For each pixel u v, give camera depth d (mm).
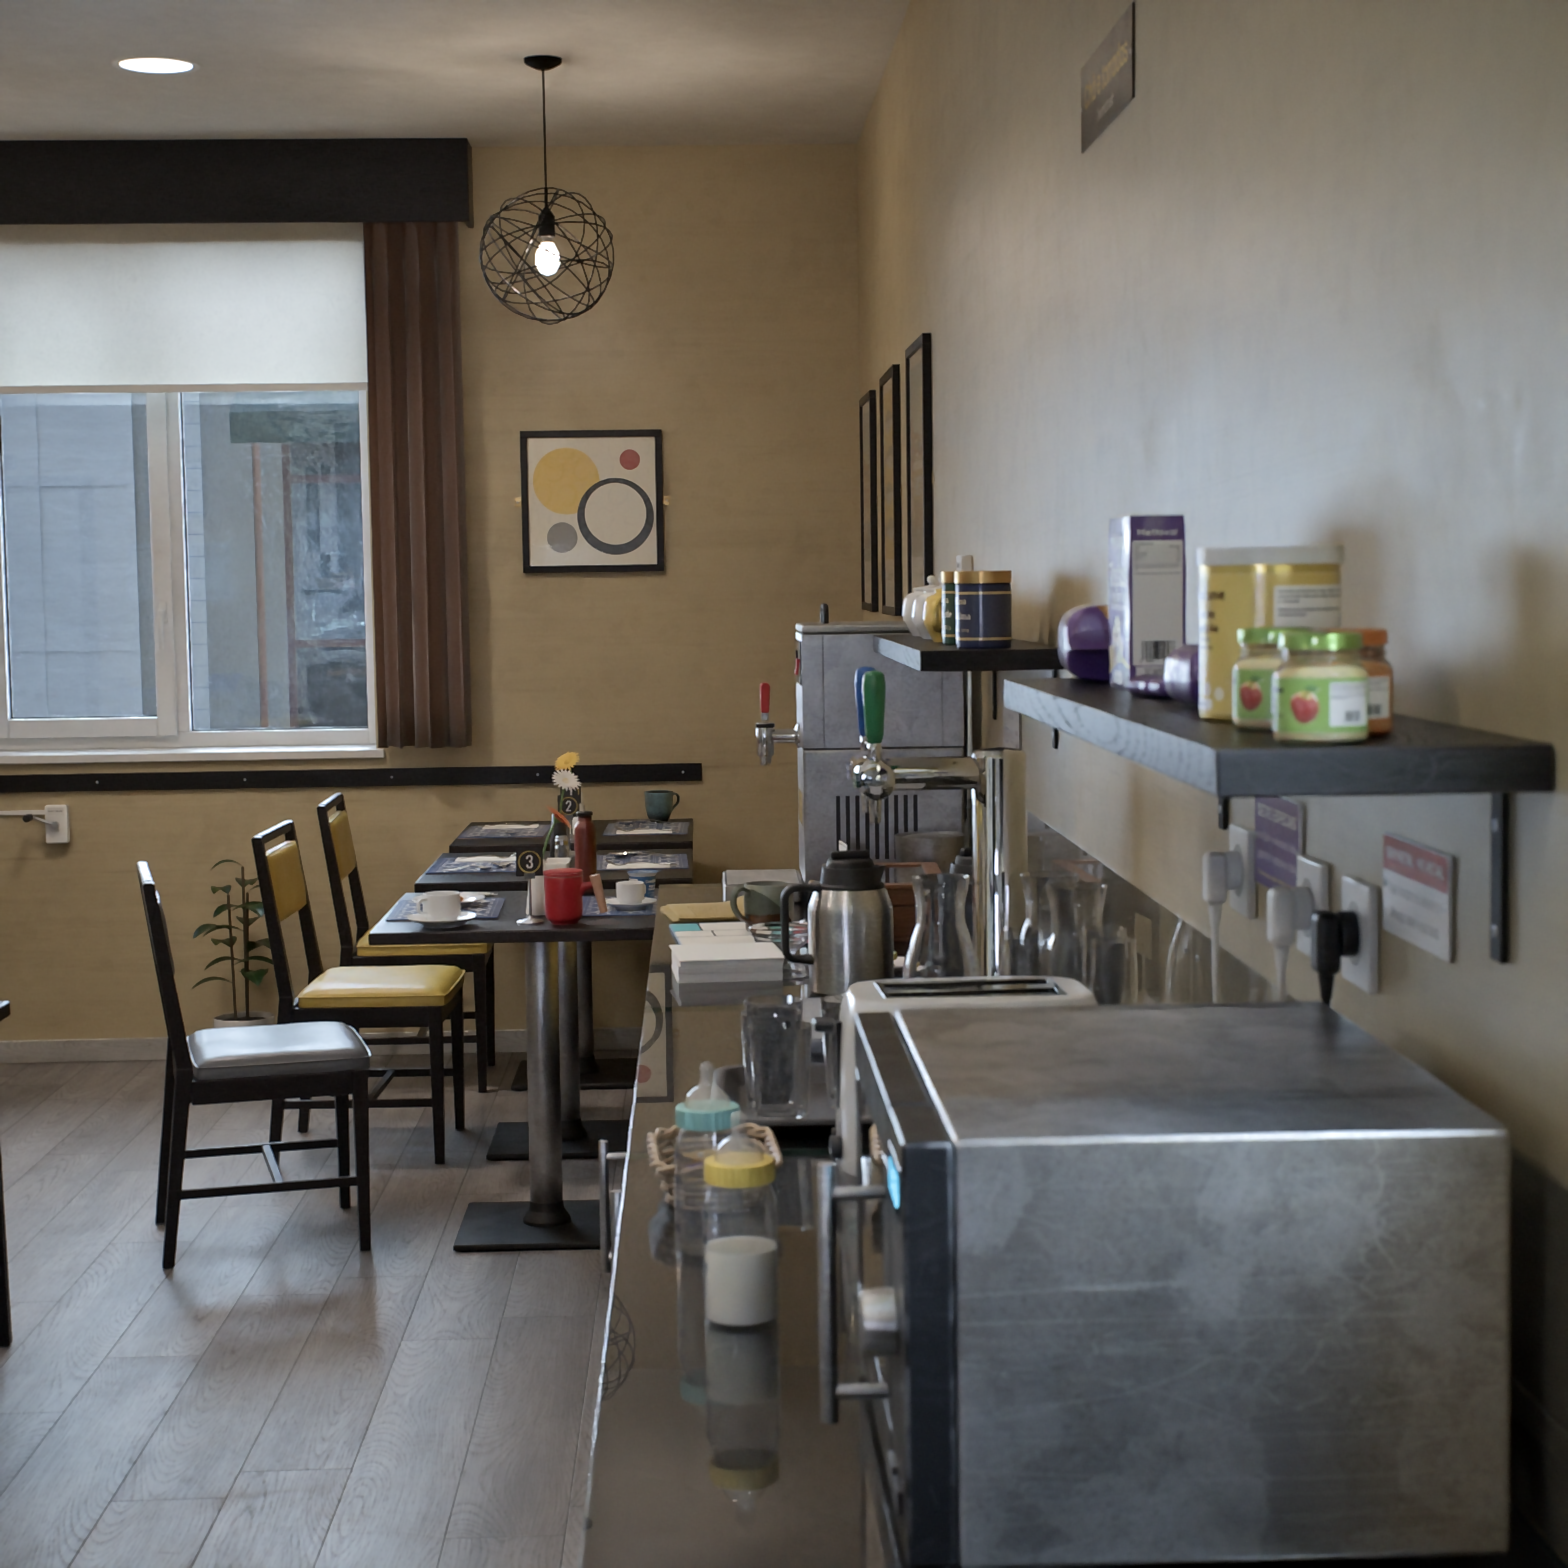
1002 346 4333
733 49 6528
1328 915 2012
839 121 7585
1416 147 1852
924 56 5671
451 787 8093
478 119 7470
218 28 6205
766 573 8075
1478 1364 1536
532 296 7981
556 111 7358
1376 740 1622
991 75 4427
